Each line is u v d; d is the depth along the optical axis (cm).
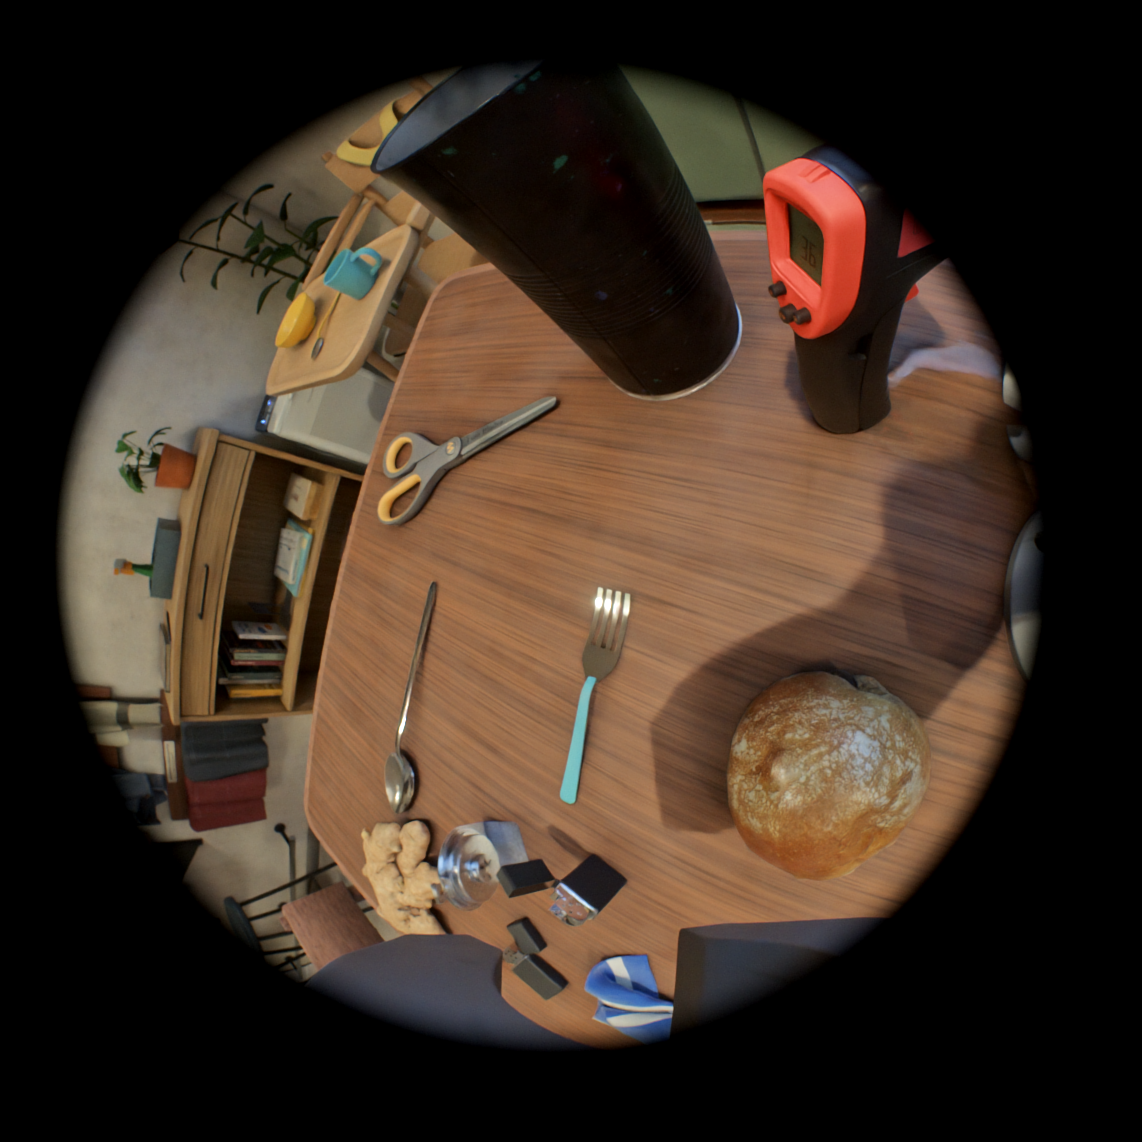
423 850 30.0
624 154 10.4
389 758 34.1
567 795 24.9
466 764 30.1
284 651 122.6
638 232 13.4
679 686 22.5
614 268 14.8
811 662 18.8
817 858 12.5
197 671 92.8
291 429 101.7
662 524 24.4
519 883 19.0
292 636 122.1
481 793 28.9
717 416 23.2
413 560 36.2
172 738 106.7
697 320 18.8
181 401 93.3
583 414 28.5
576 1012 21.2
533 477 30.1
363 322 50.6
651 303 17.0
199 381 96.1
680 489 24.0
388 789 33.9
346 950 36.5
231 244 86.3
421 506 35.8
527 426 31.1
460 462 33.8
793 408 20.8
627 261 14.6
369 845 30.7
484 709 29.8
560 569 27.8
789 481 20.6
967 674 14.0
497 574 30.7
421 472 34.9
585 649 25.6
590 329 19.1
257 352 108.4
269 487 125.3
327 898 42.6
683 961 6.7
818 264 9.6
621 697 24.3
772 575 20.6
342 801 39.2
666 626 23.4
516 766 27.6
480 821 28.7
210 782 113.7
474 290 37.7
